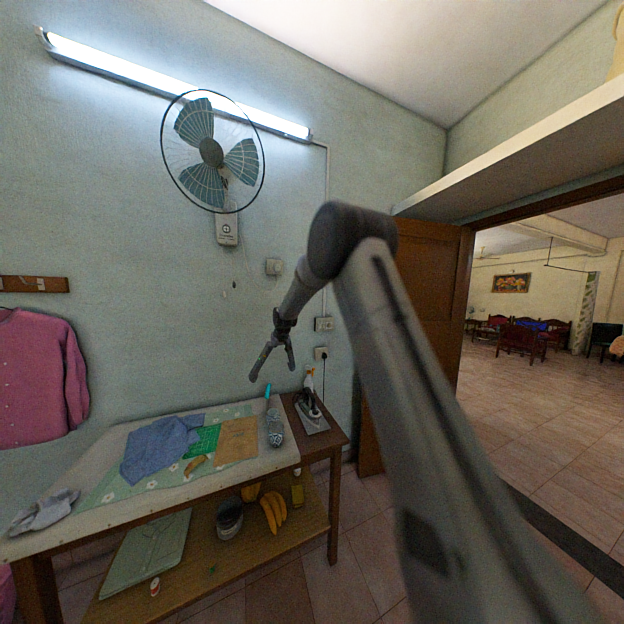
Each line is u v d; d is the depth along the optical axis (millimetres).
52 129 747
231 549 834
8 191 725
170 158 894
